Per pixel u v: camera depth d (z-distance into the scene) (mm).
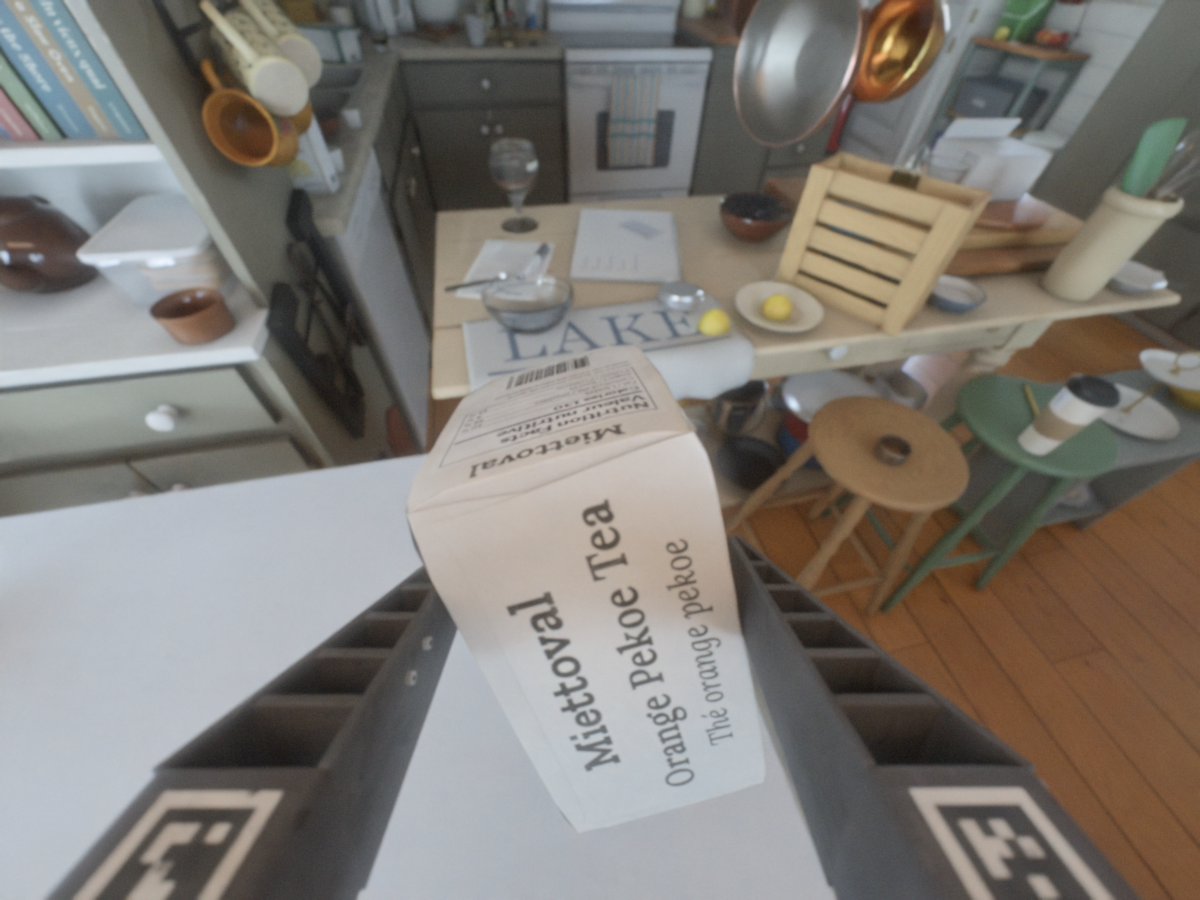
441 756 400
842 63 604
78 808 370
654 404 110
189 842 55
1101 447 985
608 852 363
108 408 690
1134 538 1564
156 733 405
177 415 726
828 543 1028
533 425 114
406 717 89
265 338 698
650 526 103
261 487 579
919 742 79
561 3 2482
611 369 144
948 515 1602
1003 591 1422
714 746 137
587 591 108
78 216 839
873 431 997
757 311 775
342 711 75
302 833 58
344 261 1045
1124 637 1339
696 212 1048
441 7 2335
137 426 724
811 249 850
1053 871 53
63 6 479
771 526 1551
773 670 99
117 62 494
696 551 107
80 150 548
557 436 104
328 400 871
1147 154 699
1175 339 2278
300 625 470
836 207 712
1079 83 2902
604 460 96
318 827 62
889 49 606
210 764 69
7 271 648
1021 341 1080
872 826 63
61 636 456
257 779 62
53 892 51
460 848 361
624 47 2299
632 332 730
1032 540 1546
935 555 1187
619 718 127
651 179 2749
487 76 2281
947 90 3425
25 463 750
